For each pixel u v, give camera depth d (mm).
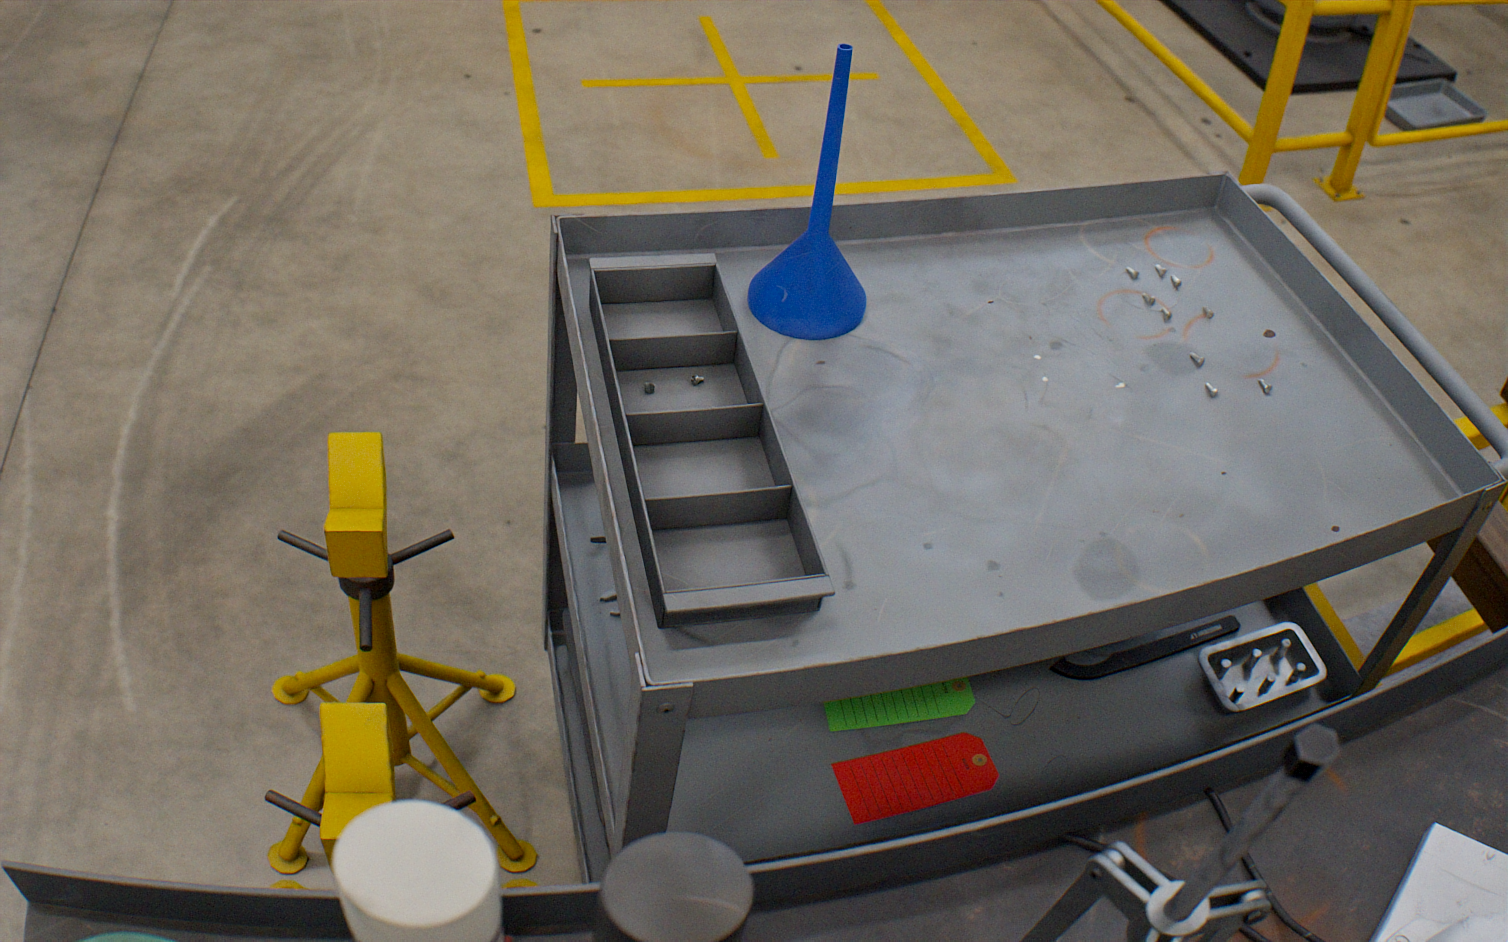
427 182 2935
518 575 1859
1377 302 1173
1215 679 1077
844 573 915
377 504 1256
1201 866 398
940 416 1092
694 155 3113
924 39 3797
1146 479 1001
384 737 947
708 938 395
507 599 1809
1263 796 369
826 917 565
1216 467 1008
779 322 1202
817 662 830
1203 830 591
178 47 3497
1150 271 1305
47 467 1954
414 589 1813
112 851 1276
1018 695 1121
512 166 3024
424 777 1479
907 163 3113
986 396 1117
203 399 2179
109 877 507
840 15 3932
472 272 2620
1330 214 2895
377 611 1294
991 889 574
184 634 1666
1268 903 406
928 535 953
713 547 938
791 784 1030
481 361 2355
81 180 2821
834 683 787
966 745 1062
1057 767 1026
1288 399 1089
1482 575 1246
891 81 3528
